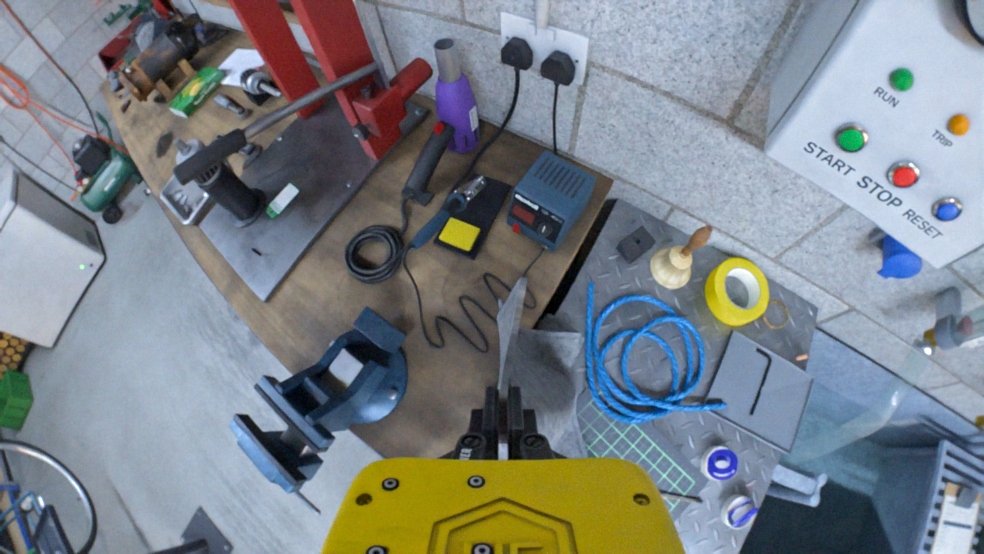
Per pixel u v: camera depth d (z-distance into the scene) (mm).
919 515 414
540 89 592
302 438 343
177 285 1547
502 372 180
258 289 571
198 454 1126
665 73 432
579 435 479
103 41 1418
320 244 624
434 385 501
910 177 183
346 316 557
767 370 503
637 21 396
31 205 1092
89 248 1493
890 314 433
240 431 343
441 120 631
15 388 1000
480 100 709
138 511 928
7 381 1007
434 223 480
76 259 1402
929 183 175
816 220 434
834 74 187
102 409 1167
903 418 542
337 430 420
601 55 470
